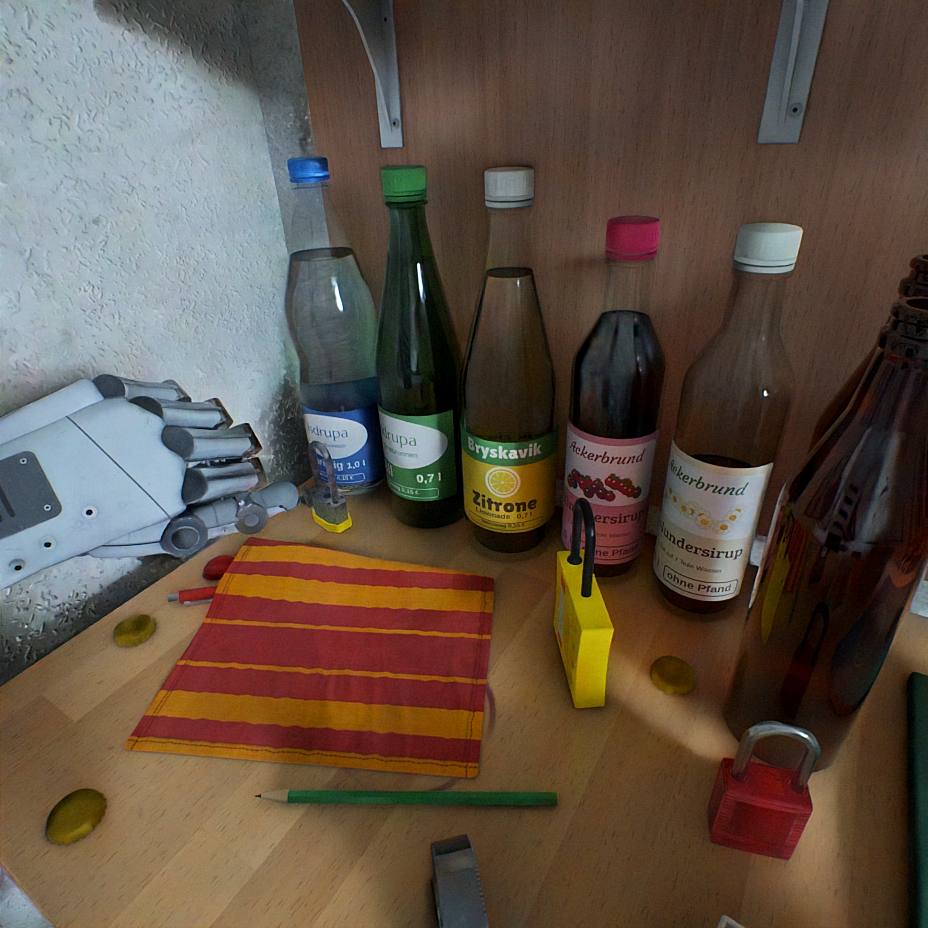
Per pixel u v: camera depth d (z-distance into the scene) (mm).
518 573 494
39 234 427
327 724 379
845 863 300
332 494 537
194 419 339
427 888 298
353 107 486
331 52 474
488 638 434
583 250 439
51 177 425
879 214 339
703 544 403
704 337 421
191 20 480
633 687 394
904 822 315
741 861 303
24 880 310
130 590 558
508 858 309
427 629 444
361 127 490
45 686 416
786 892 290
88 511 275
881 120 321
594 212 422
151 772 358
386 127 474
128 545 296
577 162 413
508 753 358
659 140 381
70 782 354
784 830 290
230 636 447
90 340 474
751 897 289
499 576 492
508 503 471
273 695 400
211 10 492
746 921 281
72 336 462
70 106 424
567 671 399
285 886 302
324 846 318
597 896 292
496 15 398
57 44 409
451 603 464
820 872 297
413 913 290
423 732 371
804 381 400
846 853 304
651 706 382
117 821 334
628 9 358
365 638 439
